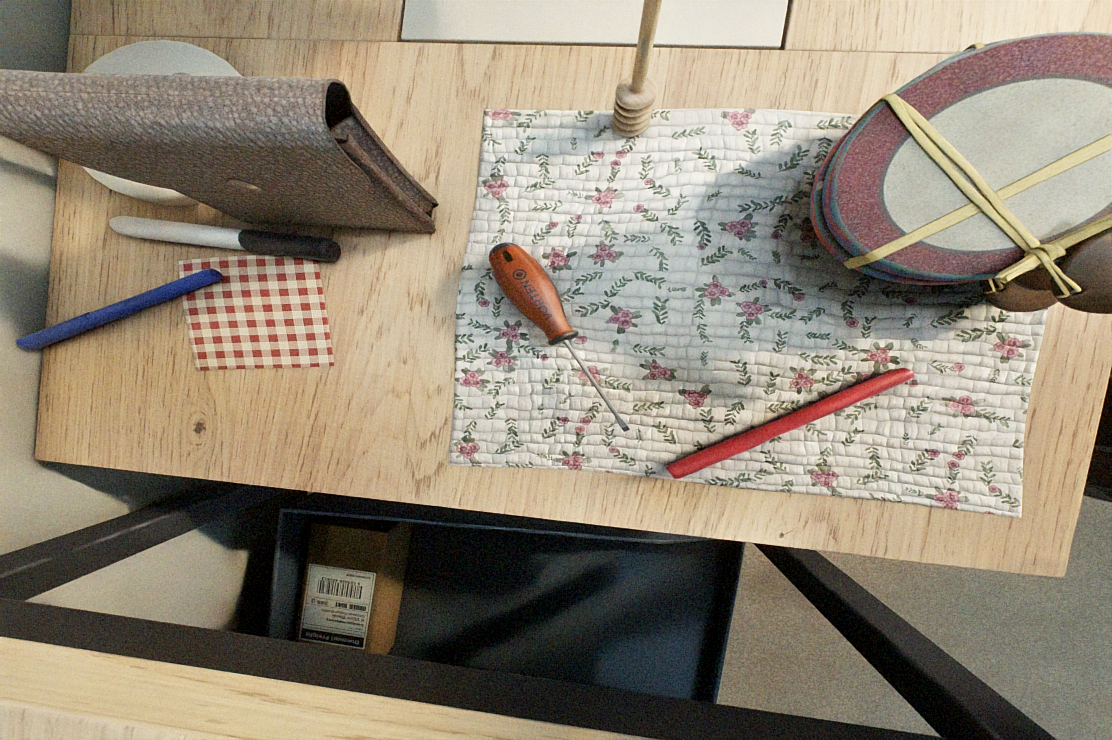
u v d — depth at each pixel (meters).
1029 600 0.902
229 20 0.225
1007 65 0.127
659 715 0.163
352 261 0.225
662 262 0.210
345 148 0.133
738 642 0.959
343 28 0.220
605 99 0.210
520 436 0.220
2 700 0.128
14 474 0.242
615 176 0.211
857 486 0.207
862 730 0.164
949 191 0.139
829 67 0.200
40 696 0.130
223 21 0.225
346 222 0.211
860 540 0.208
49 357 0.243
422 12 0.216
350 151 0.136
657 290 0.211
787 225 0.204
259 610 0.469
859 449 0.206
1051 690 0.905
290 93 0.118
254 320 0.230
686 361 0.211
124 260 0.236
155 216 0.234
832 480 0.208
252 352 0.231
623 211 0.211
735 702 0.966
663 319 0.212
